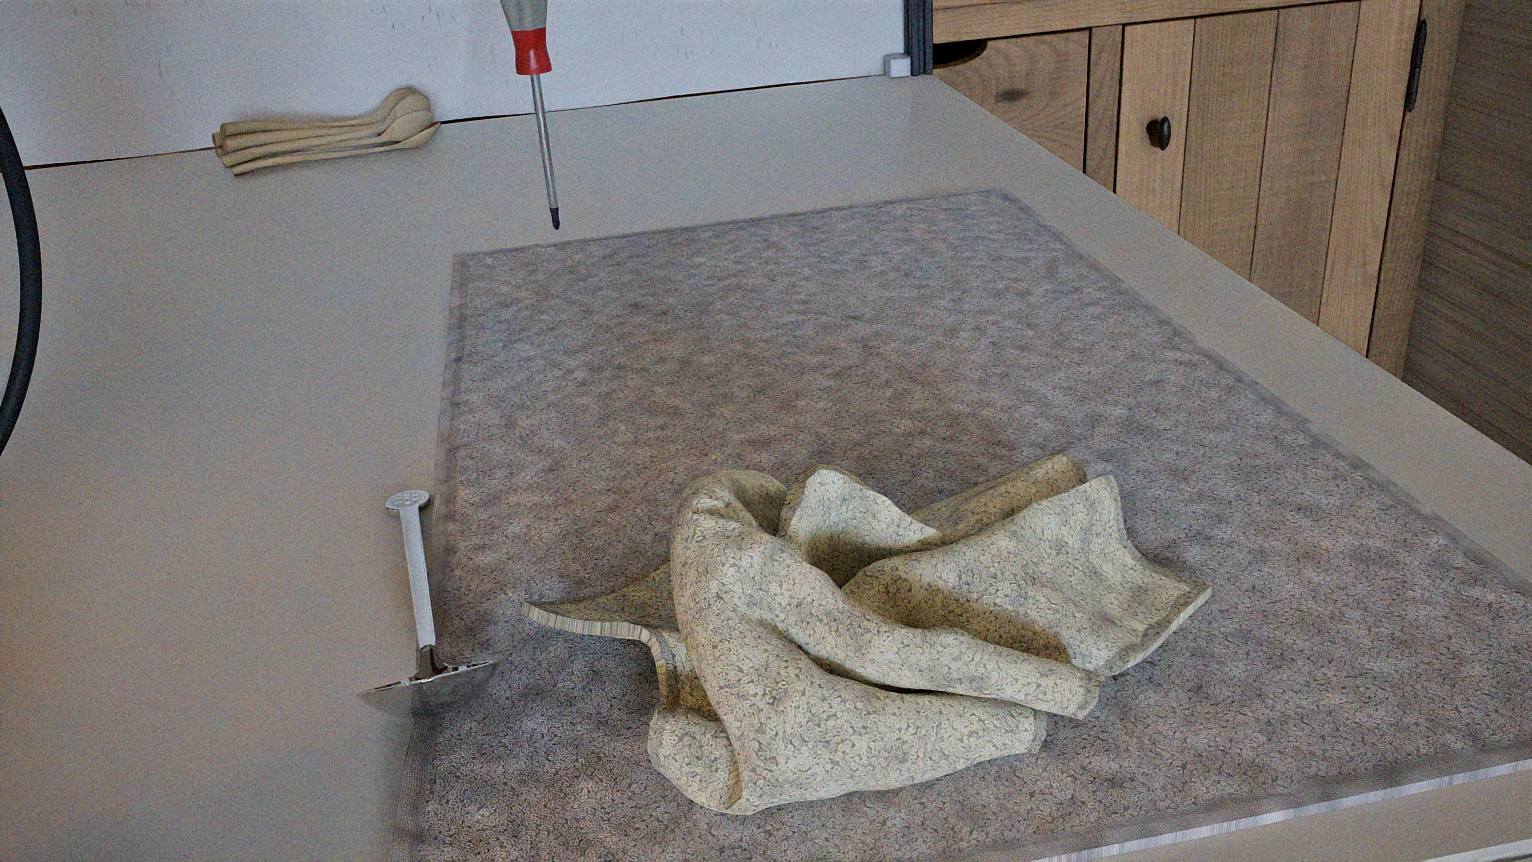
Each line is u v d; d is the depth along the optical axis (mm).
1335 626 411
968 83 1464
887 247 755
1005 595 394
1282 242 1628
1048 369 593
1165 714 379
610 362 635
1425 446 515
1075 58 1475
